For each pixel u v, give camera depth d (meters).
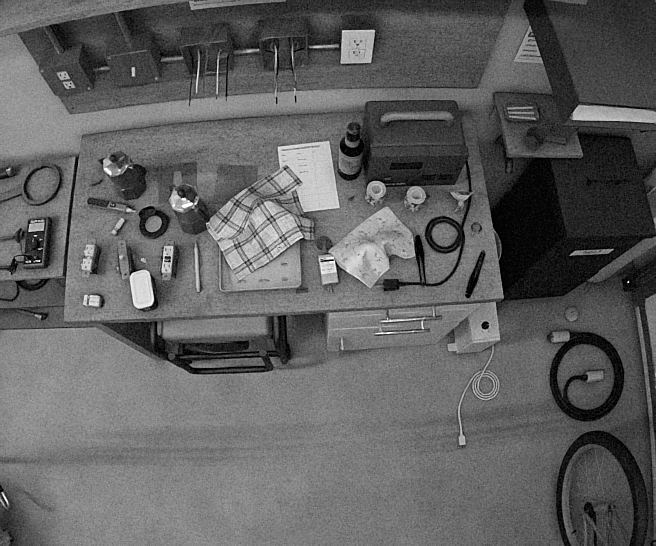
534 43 1.236
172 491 2.082
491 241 1.431
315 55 1.260
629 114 0.983
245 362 2.237
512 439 2.143
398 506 2.071
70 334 2.263
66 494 2.062
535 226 1.810
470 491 2.084
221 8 1.076
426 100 1.361
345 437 2.153
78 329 2.270
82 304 1.379
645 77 0.952
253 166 1.488
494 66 1.341
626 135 1.671
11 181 1.595
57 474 2.086
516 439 2.143
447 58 1.282
